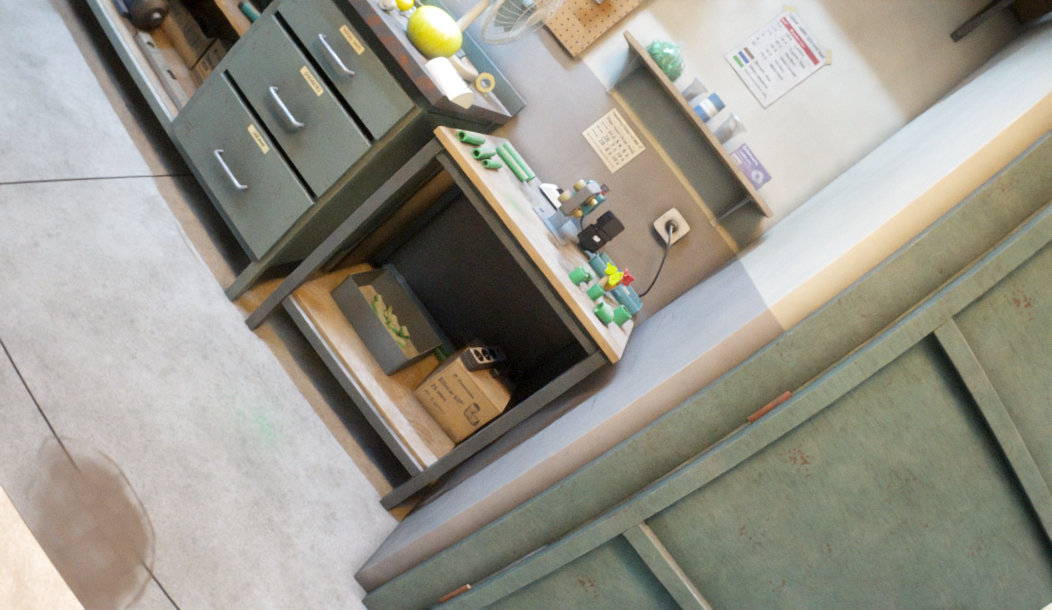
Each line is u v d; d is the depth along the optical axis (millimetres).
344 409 1880
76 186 1478
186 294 1615
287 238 1661
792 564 1151
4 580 218
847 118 1795
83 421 1141
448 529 1386
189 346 1517
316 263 1652
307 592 1344
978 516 1038
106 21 1708
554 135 2027
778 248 1545
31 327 1151
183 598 1089
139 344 1383
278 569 1322
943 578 1071
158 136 1898
